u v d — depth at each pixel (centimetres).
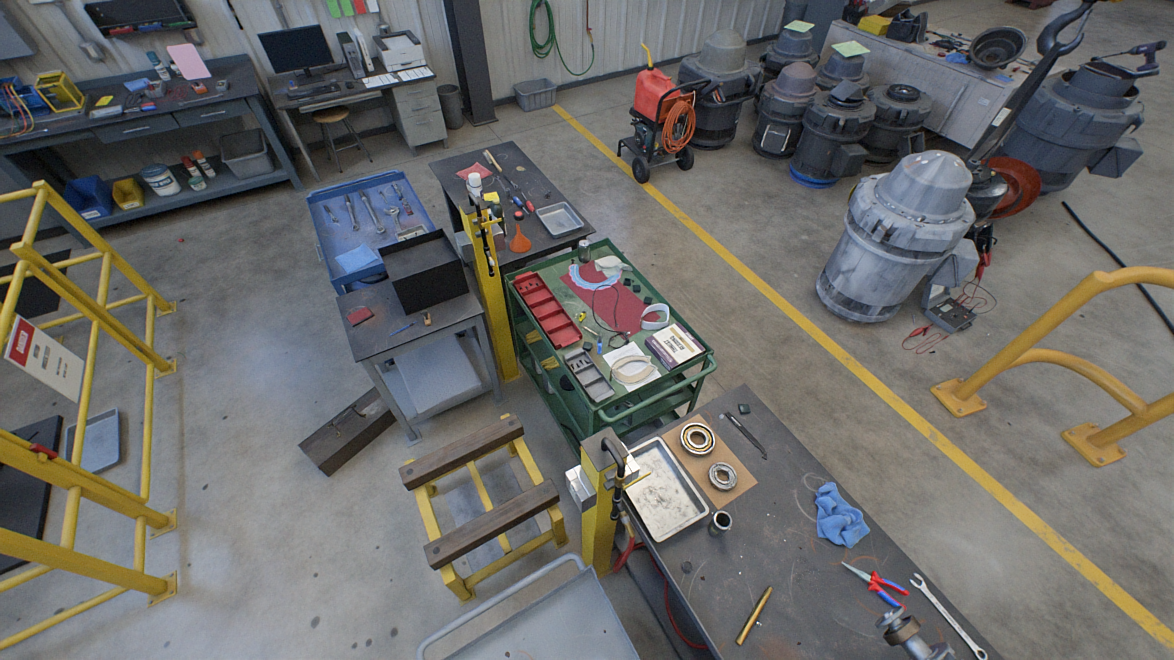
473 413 285.1
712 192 437.5
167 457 266.4
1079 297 216.4
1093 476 259.8
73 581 225.3
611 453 122.4
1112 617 216.1
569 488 145.8
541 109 546.6
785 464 171.8
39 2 333.2
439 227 402.9
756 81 436.4
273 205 423.4
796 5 620.9
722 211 418.3
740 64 427.8
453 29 473.4
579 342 212.7
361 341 214.2
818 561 150.5
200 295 349.7
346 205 280.5
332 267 245.0
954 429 278.5
